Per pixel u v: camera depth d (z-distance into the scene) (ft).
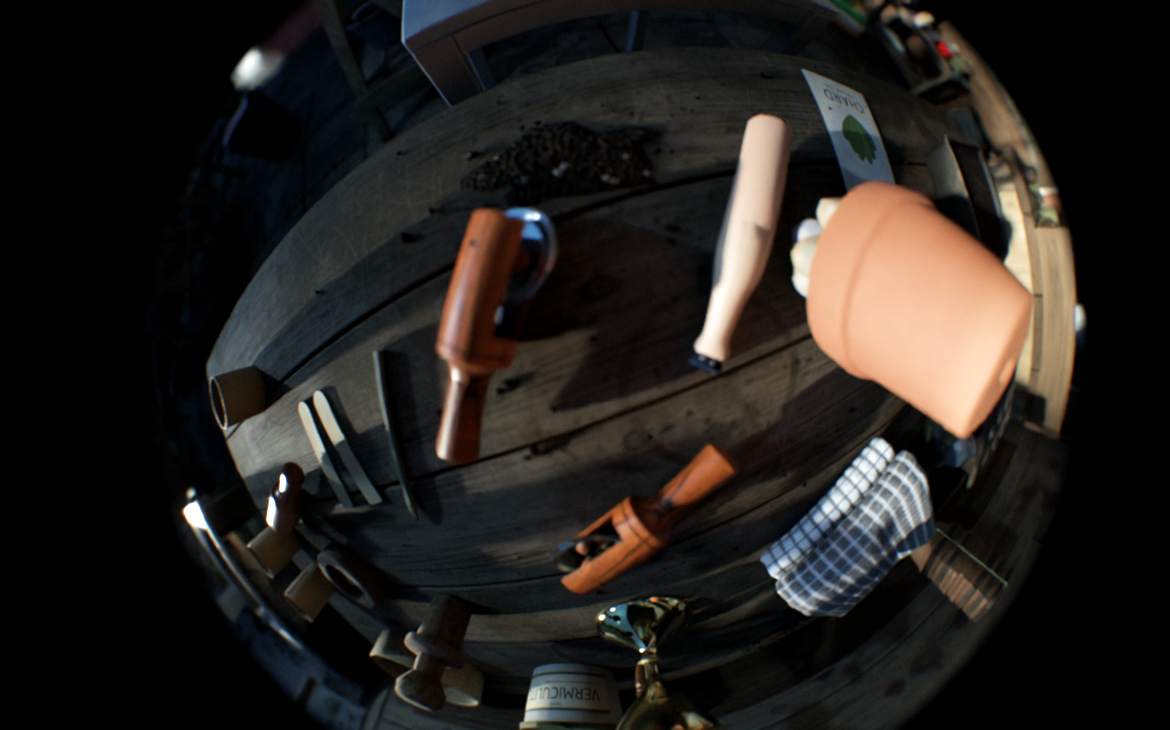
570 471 0.569
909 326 0.237
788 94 0.458
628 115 0.460
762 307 0.539
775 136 0.379
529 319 0.514
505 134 0.450
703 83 0.451
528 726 0.404
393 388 0.514
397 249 0.470
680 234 0.507
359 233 0.453
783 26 0.453
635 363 0.539
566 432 0.575
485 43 0.379
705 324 0.537
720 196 0.499
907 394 0.276
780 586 0.501
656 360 0.541
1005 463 0.572
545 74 0.428
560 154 0.457
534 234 0.428
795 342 0.573
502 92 0.429
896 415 0.622
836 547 0.462
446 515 0.571
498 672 0.732
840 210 0.321
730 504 0.613
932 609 0.418
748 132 0.412
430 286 0.489
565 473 0.569
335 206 0.431
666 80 0.447
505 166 0.451
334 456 0.527
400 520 0.568
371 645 1.065
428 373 0.515
